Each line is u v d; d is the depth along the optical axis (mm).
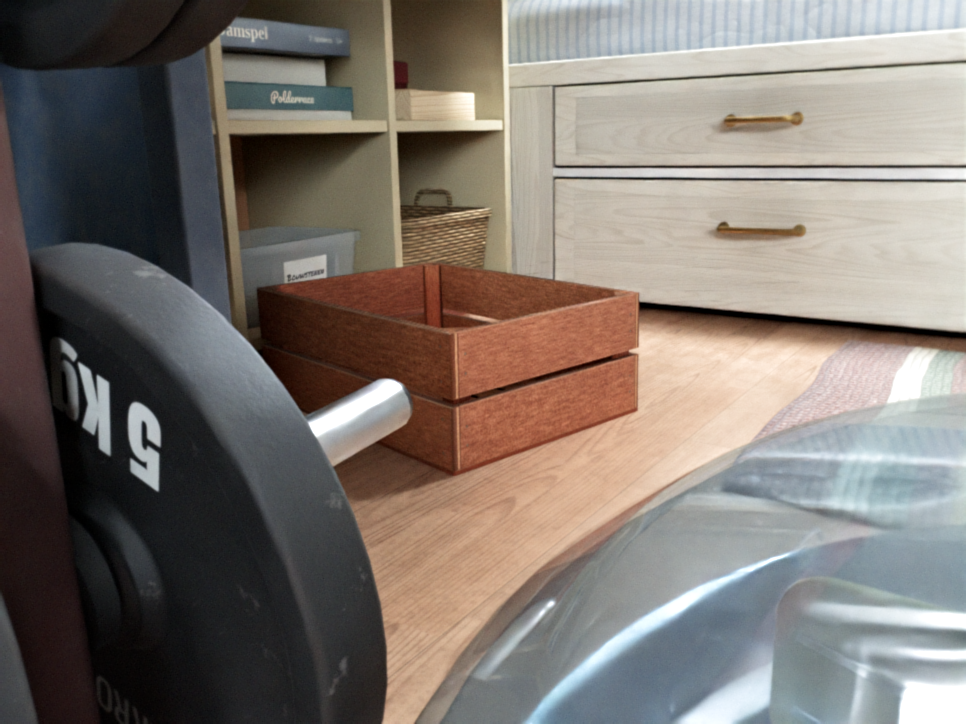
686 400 1101
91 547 262
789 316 1578
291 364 1090
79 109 572
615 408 1031
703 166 1590
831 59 1354
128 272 245
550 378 949
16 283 231
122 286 238
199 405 219
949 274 1323
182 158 502
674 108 1510
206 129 514
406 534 748
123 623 280
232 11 252
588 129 1611
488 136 1667
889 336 1409
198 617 264
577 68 1600
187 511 249
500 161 1664
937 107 1284
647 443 952
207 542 248
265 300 1110
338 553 230
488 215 1651
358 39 1366
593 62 1580
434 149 1746
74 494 278
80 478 280
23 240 232
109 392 254
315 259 1341
